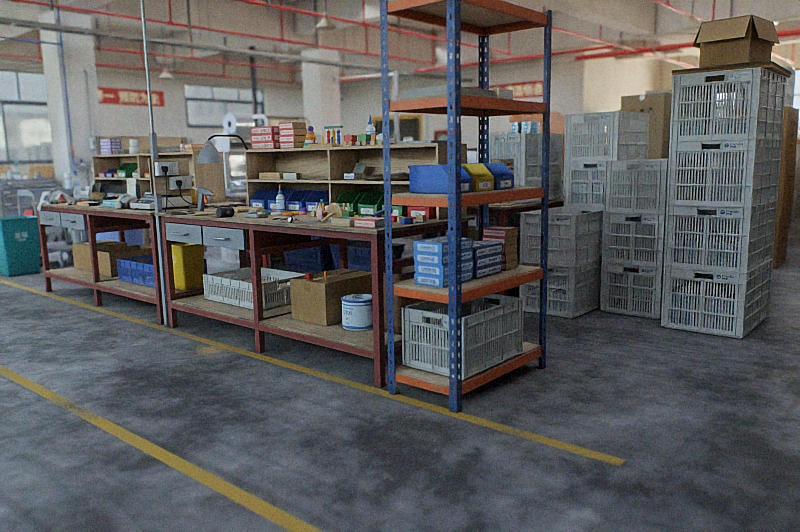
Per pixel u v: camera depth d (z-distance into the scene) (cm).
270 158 463.3
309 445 258.7
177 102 1566.9
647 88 1665.2
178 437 268.5
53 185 922.5
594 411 287.3
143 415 292.5
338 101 1284.9
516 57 1344.3
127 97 1473.5
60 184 943.6
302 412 292.4
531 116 956.6
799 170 1050.6
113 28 1388.3
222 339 413.9
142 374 348.8
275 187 469.0
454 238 275.8
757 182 388.9
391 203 296.6
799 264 643.6
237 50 1065.6
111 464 245.6
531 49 1348.8
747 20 368.7
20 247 659.2
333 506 213.1
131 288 485.1
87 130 931.8
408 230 326.2
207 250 823.7
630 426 270.9
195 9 1043.8
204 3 1054.8
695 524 198.9
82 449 259.0
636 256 446.2
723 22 378.4
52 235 1028.3
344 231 318.4
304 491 223.0
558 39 1307.9
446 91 276.0
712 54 385.8
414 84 1689.4
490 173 308.2
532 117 952.8
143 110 1504.9
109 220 523.4
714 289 399.2
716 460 239.7
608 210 454.6
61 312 497.1
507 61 1506.4
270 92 1769.5
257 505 214.5
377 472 235.5
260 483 229.1
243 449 256.2
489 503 213.1
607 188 452.9
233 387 326.2
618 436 261.6
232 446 259.1
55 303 529.4
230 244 386.0
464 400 303.1
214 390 322.5
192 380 337.8
